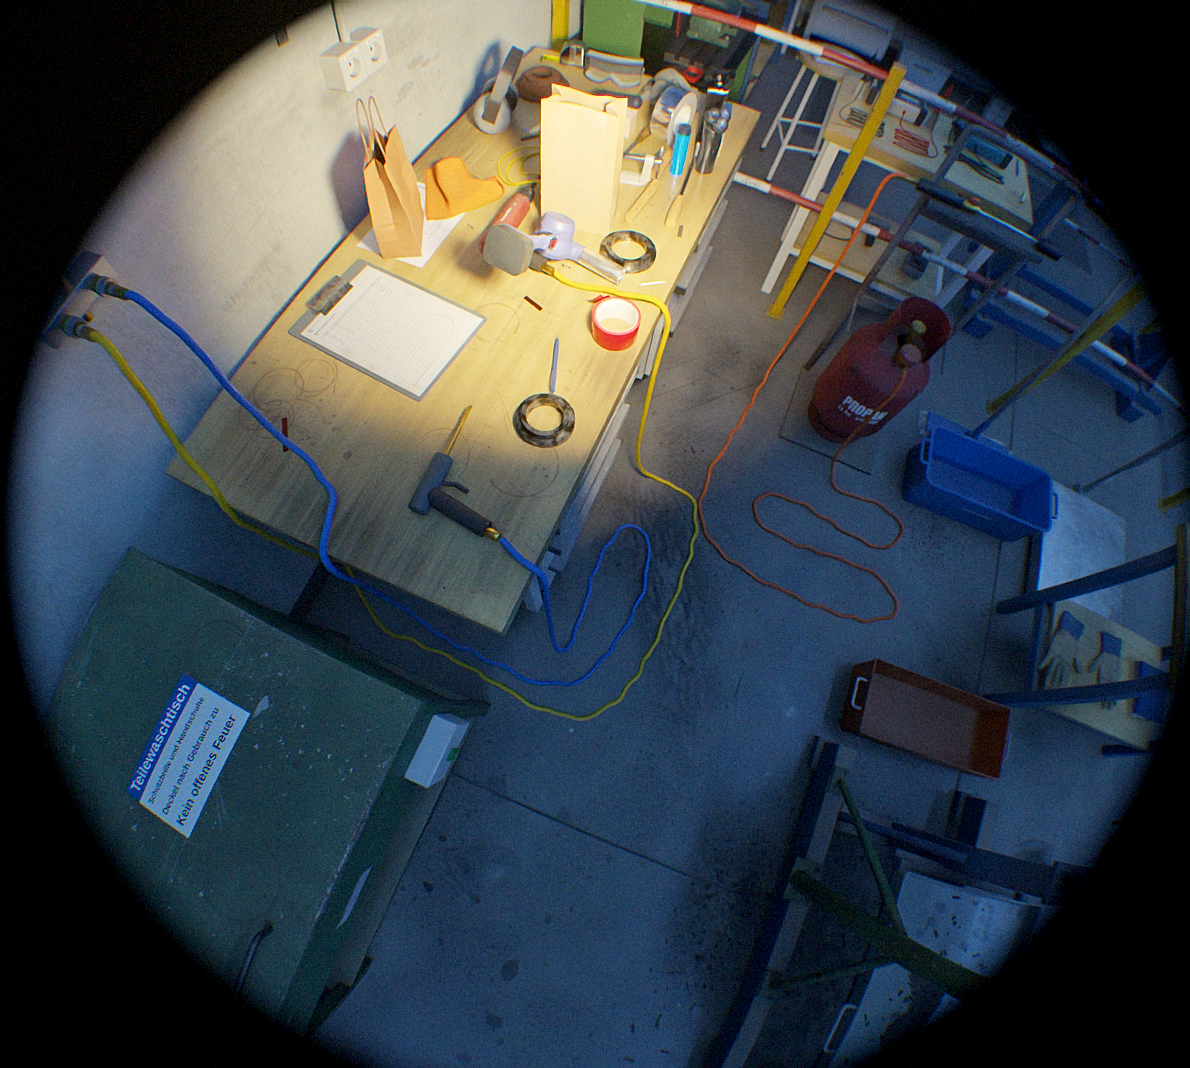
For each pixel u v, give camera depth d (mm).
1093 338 1564
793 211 2150
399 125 1091
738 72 1933
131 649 704
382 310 999
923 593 1792
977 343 2206
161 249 713
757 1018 1223
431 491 851
